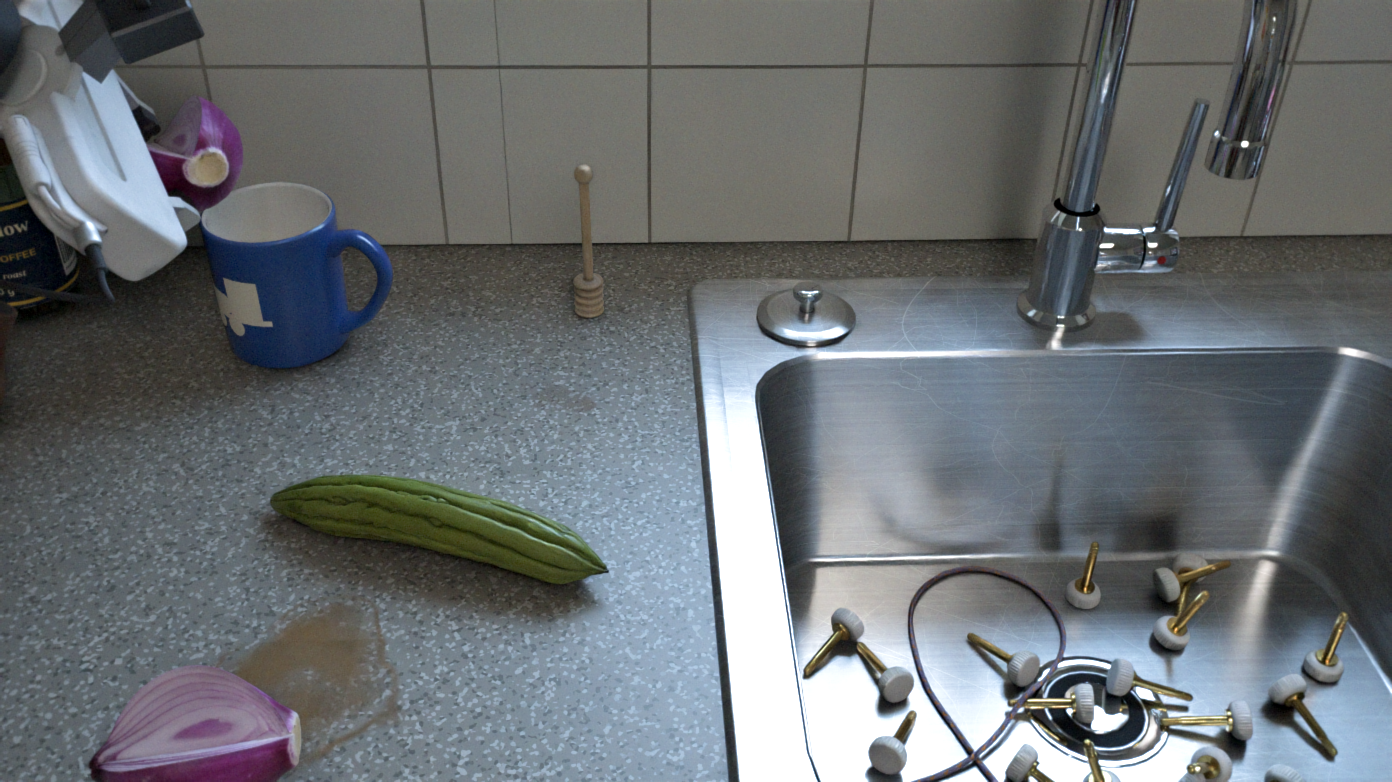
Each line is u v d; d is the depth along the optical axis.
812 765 0.620
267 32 0.904
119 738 0.574
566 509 0.763
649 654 0.675
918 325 0.922
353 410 0.836
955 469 0.944
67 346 0.887
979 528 0.973
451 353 0.889
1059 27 0.930
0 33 0.648
